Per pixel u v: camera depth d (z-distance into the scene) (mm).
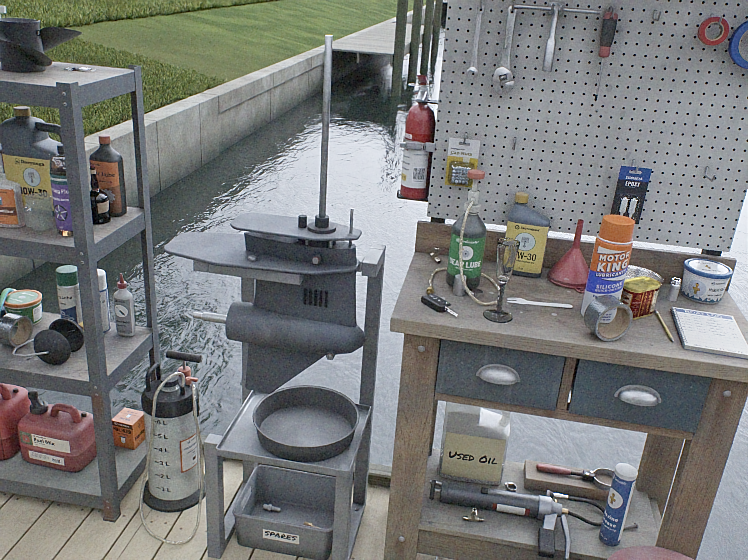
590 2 1730
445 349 1715
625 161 1858
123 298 2222
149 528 2213
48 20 11386
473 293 1795
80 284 1910
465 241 1783
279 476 2319
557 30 1767
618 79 1785
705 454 1717
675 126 1804
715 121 1783
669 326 1722
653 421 1690
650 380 1652
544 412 1754
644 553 1734
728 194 1844
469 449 2076
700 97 1768
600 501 2088
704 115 1782
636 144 1837
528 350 1640
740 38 1661
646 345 1625
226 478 2442
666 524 1822
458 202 1979
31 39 1835
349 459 1959
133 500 2319
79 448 2260
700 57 1734
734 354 1599
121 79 1925
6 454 2311
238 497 2318
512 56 1808
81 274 1897
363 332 1912
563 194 1919
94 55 10045
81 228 1843
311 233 1783
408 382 1788
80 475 2279
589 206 1919
